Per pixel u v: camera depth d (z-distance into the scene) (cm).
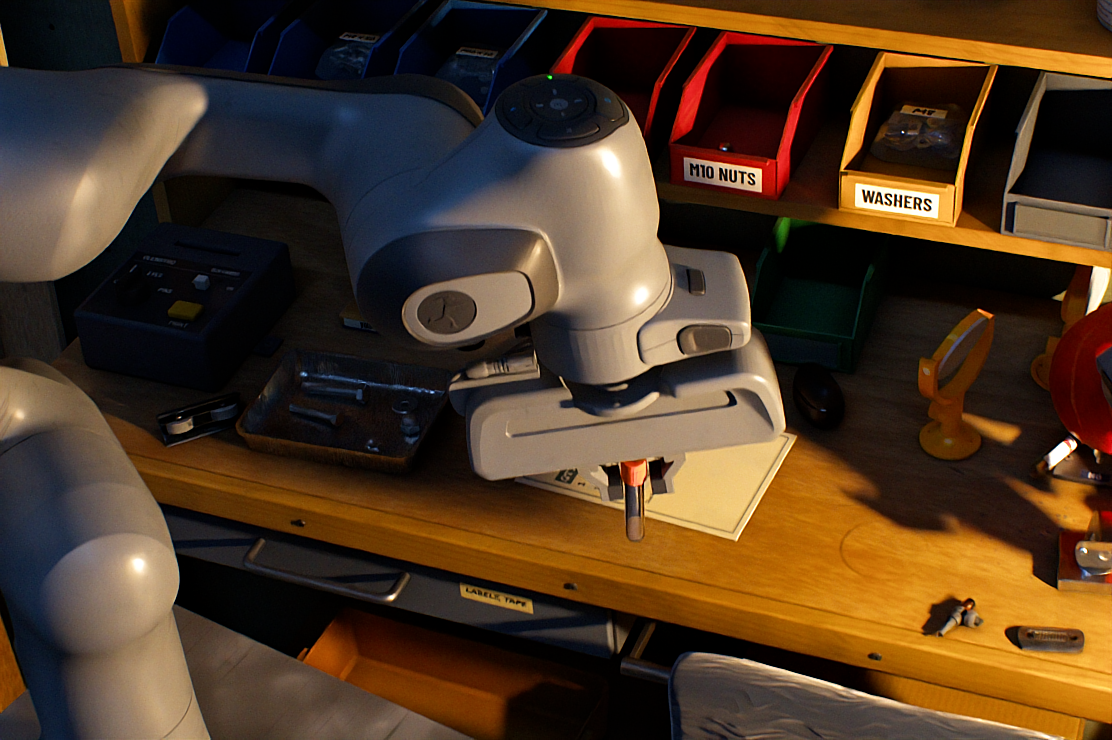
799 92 167.9
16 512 115.3
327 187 111.3
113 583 112.9
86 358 183.6
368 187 105.2
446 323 103.7
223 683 154.7
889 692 195.3
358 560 172.2
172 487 171.5
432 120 108.2
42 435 119.7
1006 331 179.1
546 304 104.8
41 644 119.9
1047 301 182.4
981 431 167.7
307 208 205.5
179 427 173.5
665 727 224.3
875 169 170.1
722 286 111.3
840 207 165.5
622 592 156.7
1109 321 153.5
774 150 173.9
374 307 103.5
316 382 179.9
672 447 118.8
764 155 173.3
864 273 187.4
